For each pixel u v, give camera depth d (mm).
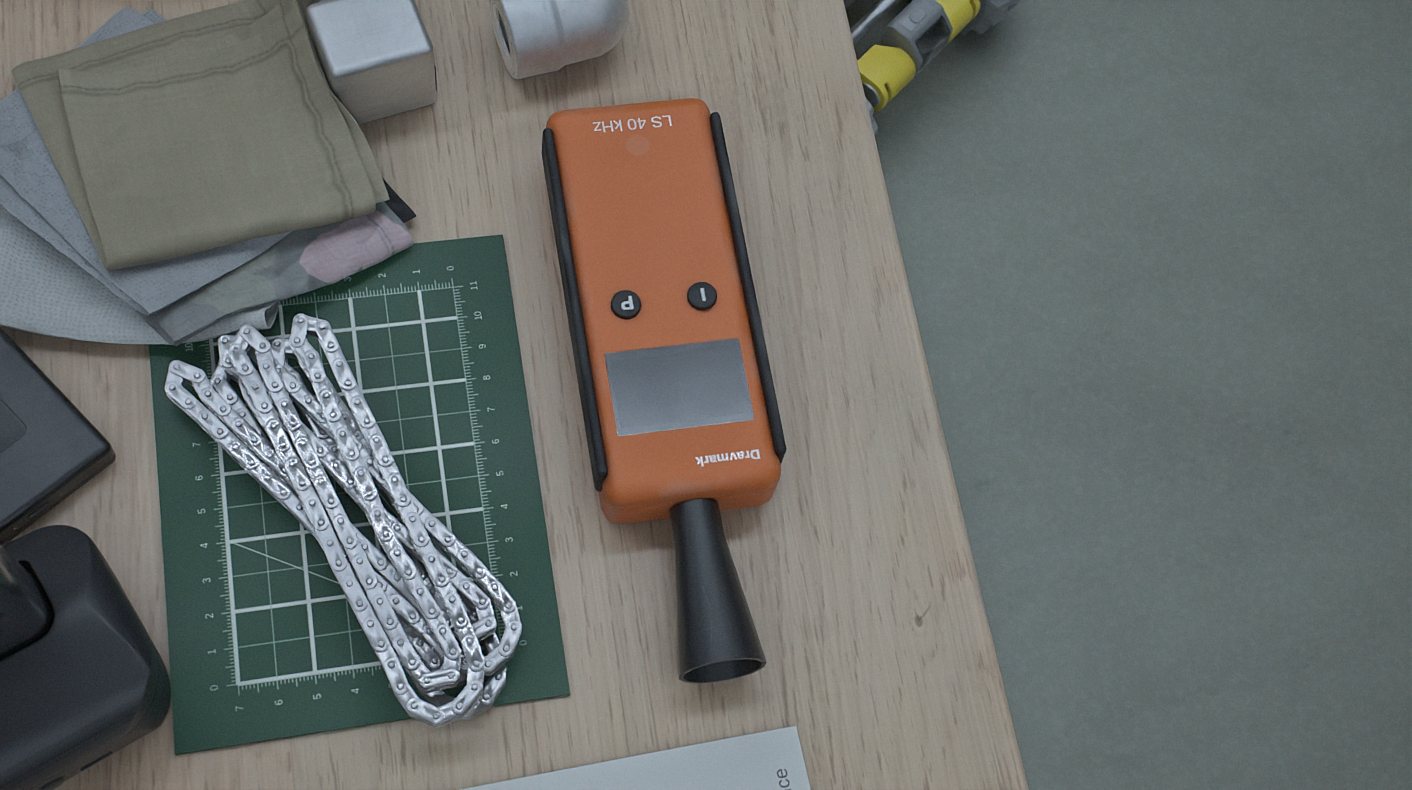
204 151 700
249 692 640
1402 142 1857
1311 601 1664
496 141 734
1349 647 1651
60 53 723
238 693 640
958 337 1729
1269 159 1836
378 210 710
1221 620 1648
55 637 596
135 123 703
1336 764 1609
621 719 651
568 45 724
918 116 1816
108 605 604
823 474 694
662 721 653
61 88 703
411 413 684
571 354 702
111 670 597
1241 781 1595
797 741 653
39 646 594
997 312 1743
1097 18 1880
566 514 678
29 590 558
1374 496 1709
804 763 651
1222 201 1812
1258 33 1891
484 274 709
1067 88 1845
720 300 682
